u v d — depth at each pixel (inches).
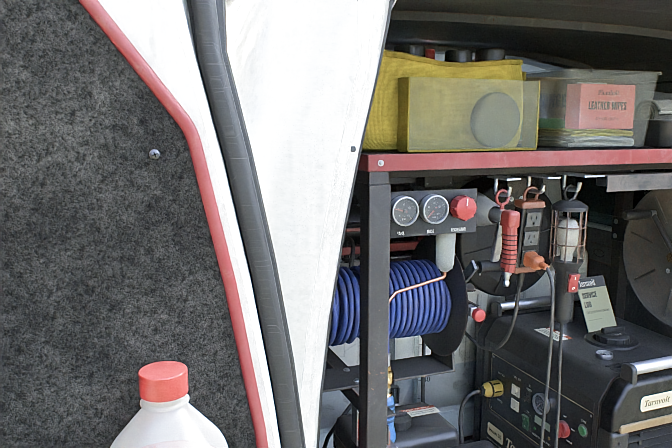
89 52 16.92
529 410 65.63
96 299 17.97
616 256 81.41
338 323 48.65
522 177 73.47
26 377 17.36
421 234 43.80
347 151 28.16
